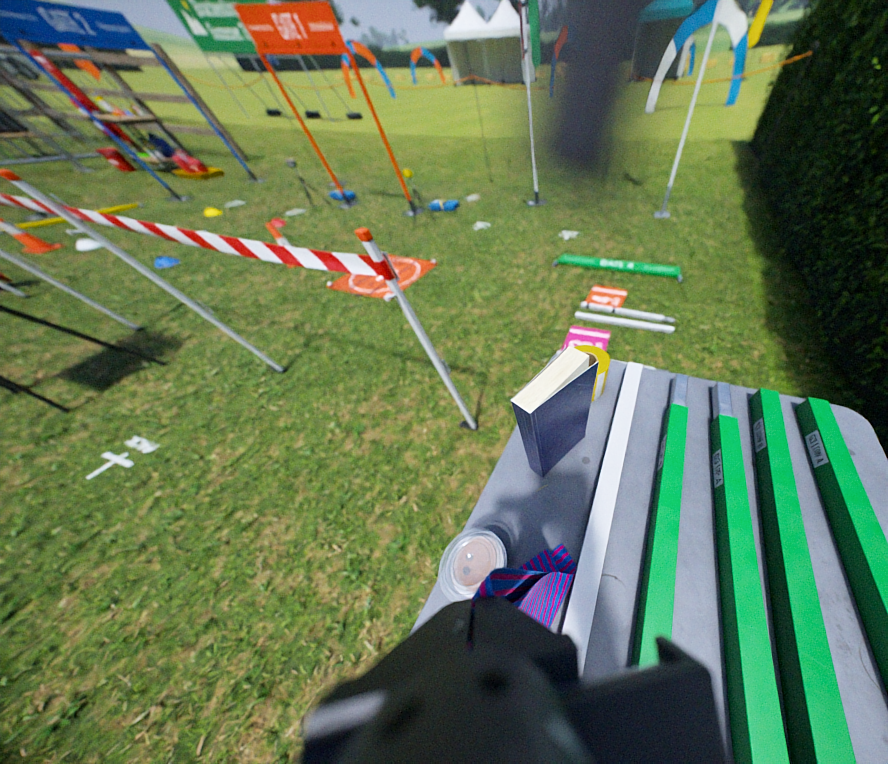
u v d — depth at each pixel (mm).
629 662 270
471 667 55
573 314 1930
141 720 791
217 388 1565
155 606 949
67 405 1524
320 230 3101
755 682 239
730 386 488
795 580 282
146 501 1180
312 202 3521
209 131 5185
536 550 334
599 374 420
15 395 1596
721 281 2131
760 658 248
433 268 2462
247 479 1223
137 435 1397
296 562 1007
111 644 896
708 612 292
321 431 1371
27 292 2265
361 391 1534
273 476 1227
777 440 383
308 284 2316
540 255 2527
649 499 367
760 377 1487
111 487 1227
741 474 354
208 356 1747
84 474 1272
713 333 1739
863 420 433
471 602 135
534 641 81
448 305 2068
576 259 2449
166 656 856
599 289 2121
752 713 228
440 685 50
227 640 880
